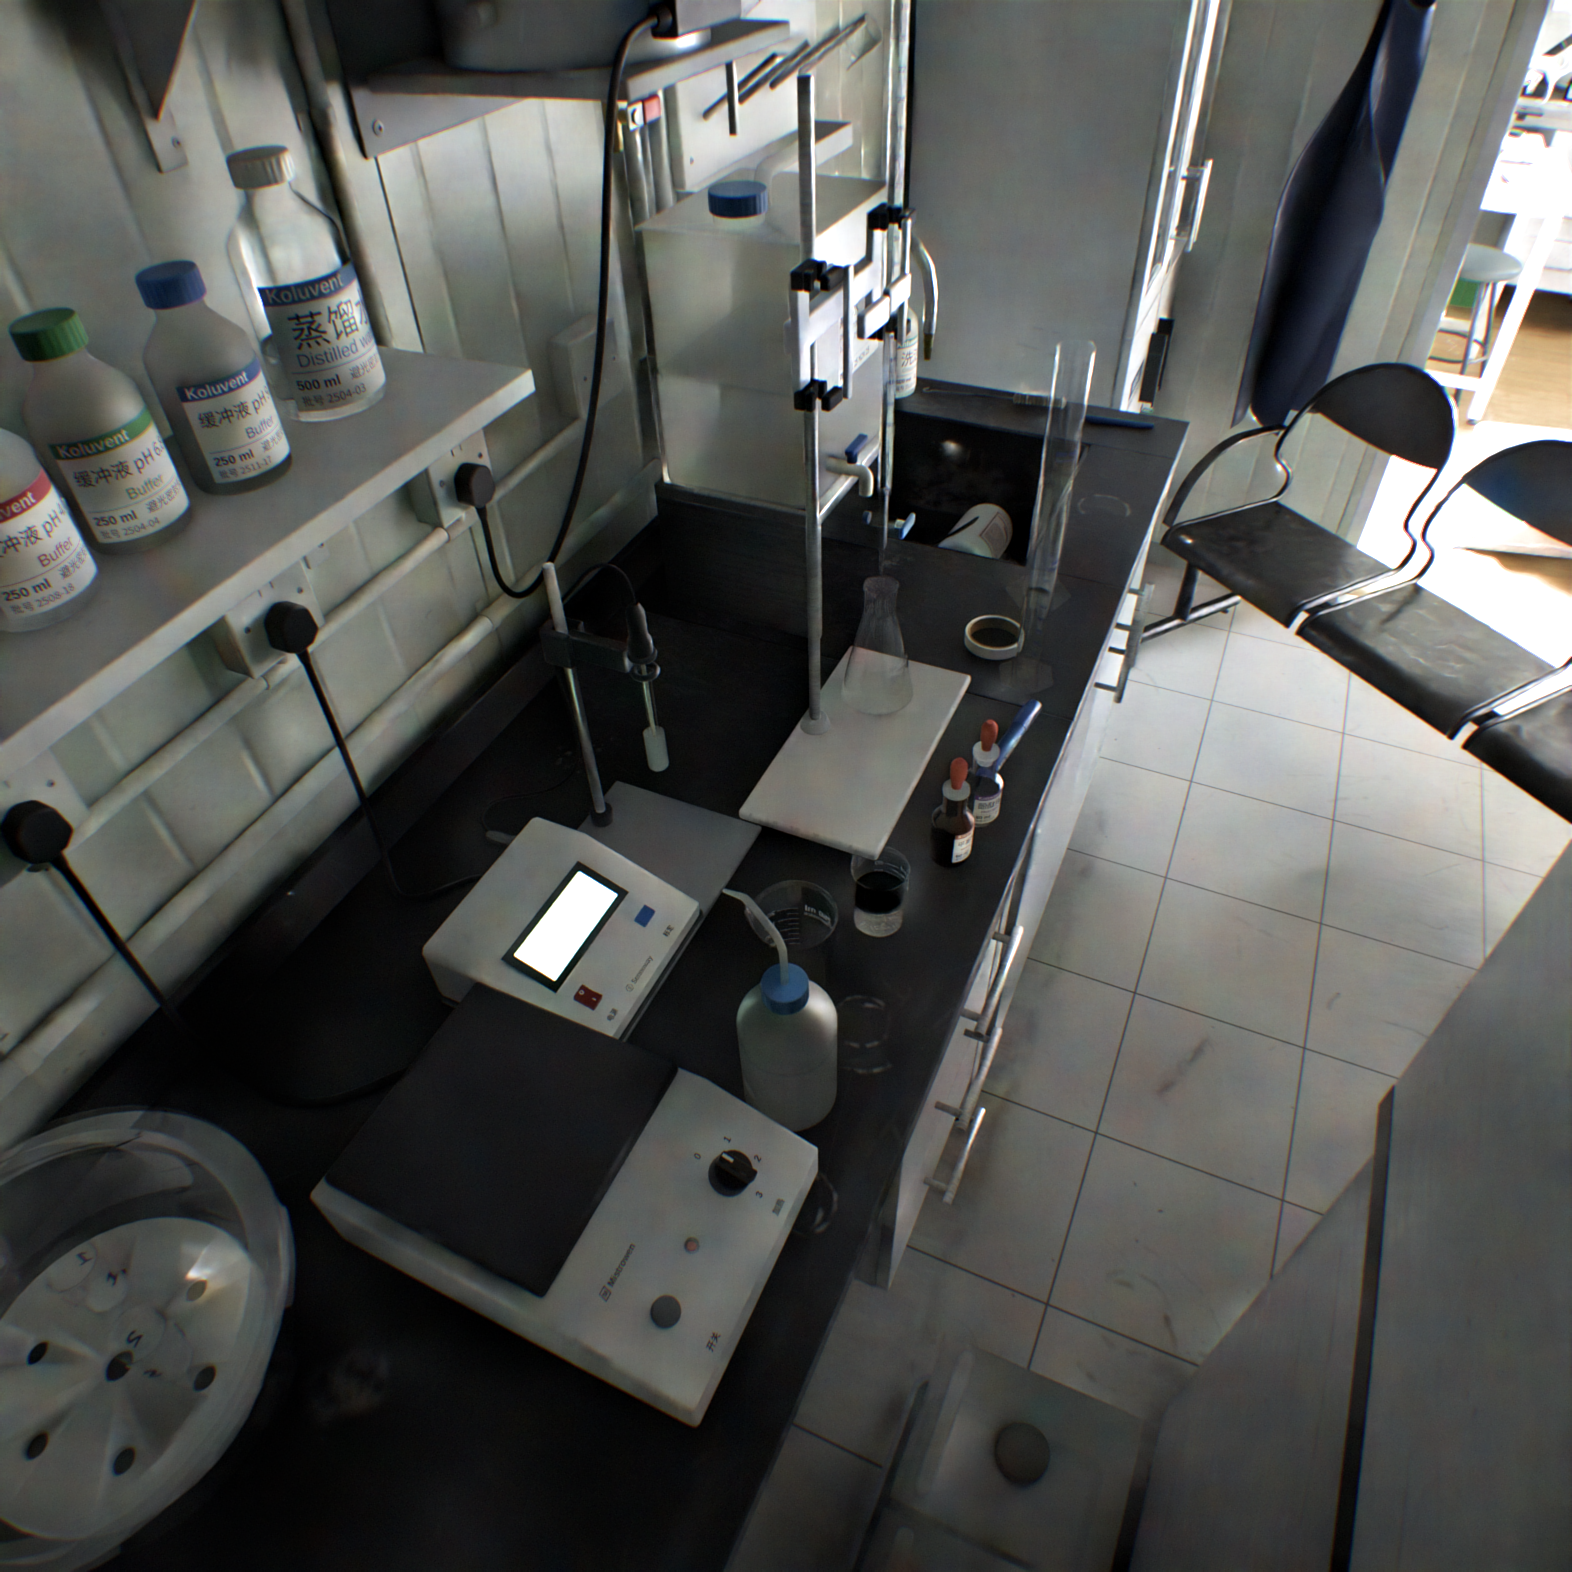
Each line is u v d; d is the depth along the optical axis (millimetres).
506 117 963
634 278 1231
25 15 575
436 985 937
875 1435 1404
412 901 1004
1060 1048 1826
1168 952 1962
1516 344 3951
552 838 955
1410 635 2063
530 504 1173
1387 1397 633
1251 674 2538
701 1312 678
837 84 1563
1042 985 1921
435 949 869
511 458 1120
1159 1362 1453
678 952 935
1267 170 2175
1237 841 2153
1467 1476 498
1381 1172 791
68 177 629
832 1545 1311
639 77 732
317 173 796
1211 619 2703
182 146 685
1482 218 4262
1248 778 2283
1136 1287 1530
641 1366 649
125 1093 829
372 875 1034
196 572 608
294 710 938
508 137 974
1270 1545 750
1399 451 2216
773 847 1043
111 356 691
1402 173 2070
